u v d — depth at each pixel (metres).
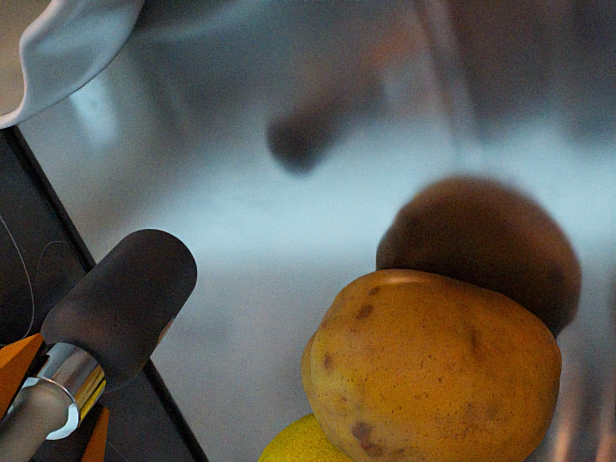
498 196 0.203
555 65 0.173
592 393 0.229
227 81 0.230
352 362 0.186
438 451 0.182
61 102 0.280
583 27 0.165
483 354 0.183
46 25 0.129
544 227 0.202
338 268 0.255
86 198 0.310
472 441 0.181
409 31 0.187
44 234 0.338
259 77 0.222
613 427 0.233
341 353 0.190
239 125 0.238
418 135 0.205
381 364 0.182
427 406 0.178
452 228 0.218
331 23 0.198
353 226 0.239
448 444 0.180
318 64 0.208
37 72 0.162
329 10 0.196
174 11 0.224
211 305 0.310
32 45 0.141
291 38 0.208
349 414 0.190
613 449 0.238
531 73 0.177
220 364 0.335
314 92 0.215
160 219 0.292
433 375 0.178
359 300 0.198
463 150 0.200
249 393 0.337
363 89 0.205
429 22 0.183
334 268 0.256
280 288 0.278
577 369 0.226
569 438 0.246
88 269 0.342
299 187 0.241
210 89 0.236
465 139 0.198
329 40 0.201
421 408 0.178
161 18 0.228
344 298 0.206
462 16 0.178
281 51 0.212
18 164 0.313
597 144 0.180
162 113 0.254
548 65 0.174
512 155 0.193
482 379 0.179
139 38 0.238
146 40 0.237
